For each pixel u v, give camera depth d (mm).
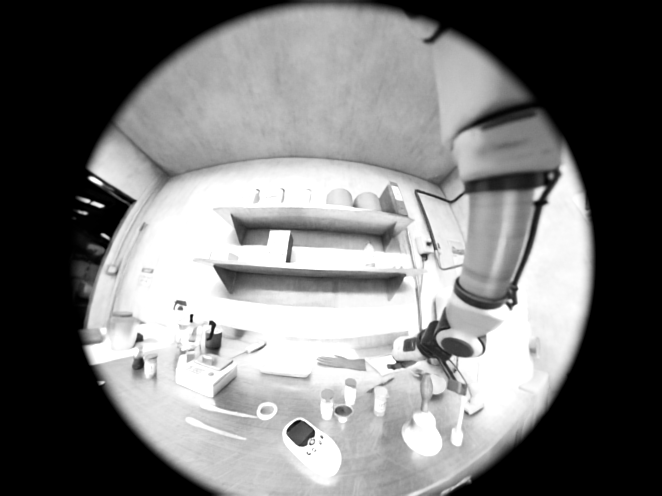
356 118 708
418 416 128
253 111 598
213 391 175
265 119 679
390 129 756
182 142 629
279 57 300
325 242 787
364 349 579
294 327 613
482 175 50
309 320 633
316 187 941
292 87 485
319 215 648
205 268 651
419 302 670
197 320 315
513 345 209
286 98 552
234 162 1018
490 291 74
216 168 978
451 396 178
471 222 79
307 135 860
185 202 805
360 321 654
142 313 459
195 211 781
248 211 586
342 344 594
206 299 592
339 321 646
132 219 594
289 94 528
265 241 752
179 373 167
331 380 329
